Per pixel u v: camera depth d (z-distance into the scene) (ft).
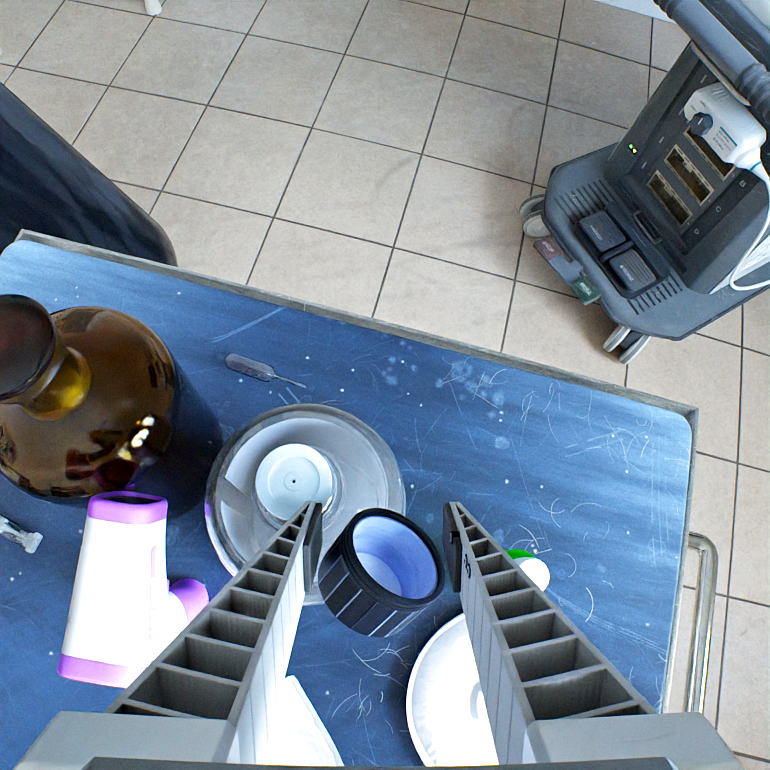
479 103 5.028
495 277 4.418
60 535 1.252
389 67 5.108
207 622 0.358
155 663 0.299
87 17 5.126
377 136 4.812
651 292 3.863
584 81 5.239
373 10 5.372
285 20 5.248
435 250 4.461
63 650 0.779
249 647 0.320
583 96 5.167
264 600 0.383
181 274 1.650
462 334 4.236
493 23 5.428
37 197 2.941
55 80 4.834
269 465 0.614
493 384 1.450
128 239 3.477
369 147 4.764
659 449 1.422
